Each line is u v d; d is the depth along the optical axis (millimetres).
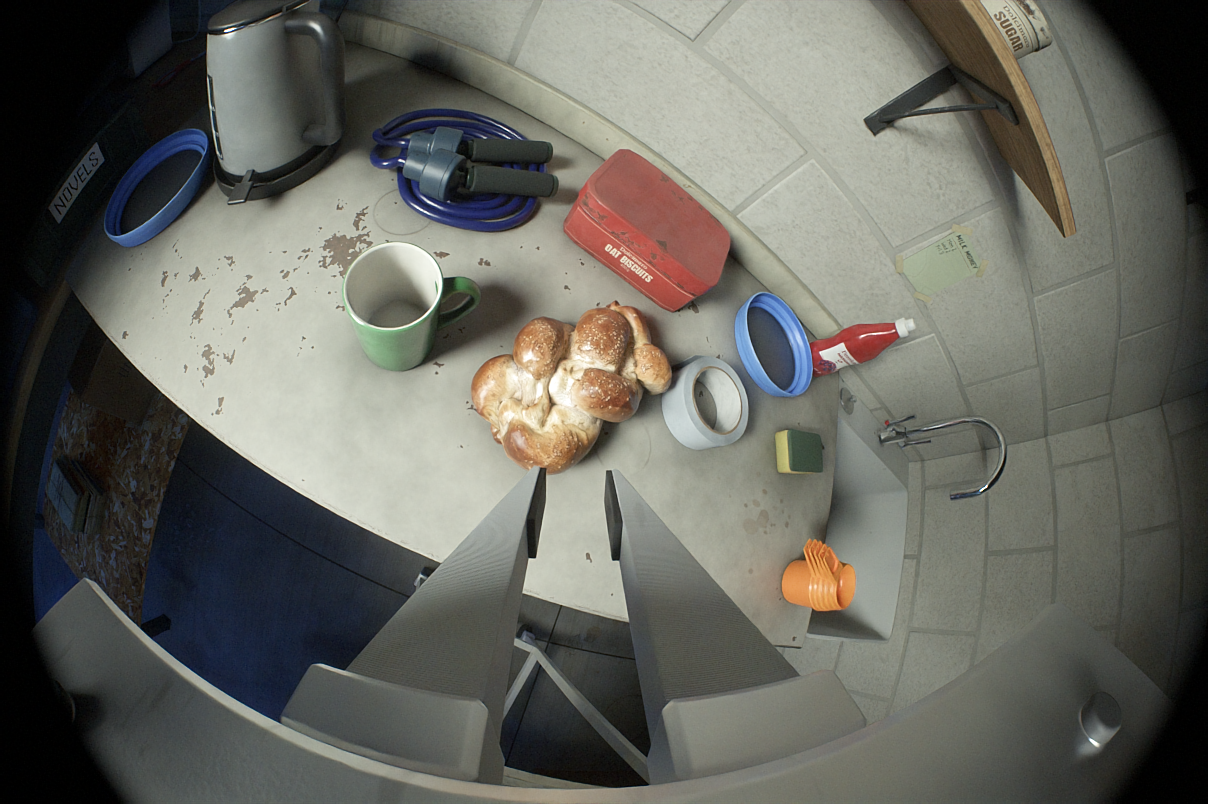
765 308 593
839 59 257
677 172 478
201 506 636
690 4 257
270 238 242
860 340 514
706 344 507
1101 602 268
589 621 1232
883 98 273
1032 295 361
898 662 730
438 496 301
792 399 592
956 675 558
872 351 520
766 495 511
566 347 344
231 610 621
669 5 264
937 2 87
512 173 347
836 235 497
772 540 502
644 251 399
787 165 428
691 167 489
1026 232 289
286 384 244
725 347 527
